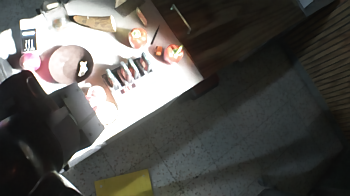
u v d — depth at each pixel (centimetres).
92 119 31.7
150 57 89.5
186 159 176.8
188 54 95.0
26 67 70.5
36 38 76.6
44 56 78.8
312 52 204.5
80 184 152.5
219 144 187.3
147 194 161.2
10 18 169.9
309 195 196.9
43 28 81.4
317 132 218.5
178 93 88.4
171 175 170.5
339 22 164.4
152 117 178.9
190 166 176.1
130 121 80.7
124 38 88.9
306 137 213.0
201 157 180.3
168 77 89.2
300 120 216.4
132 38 81.2
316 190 195.4
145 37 82.7
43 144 18.6
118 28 89.4
